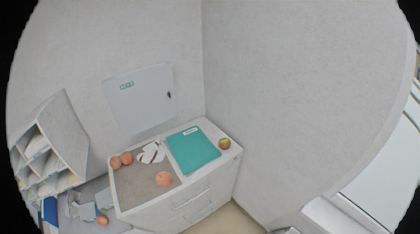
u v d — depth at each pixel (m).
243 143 0.745
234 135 0.793
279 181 0.589
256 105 0.560
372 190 0.205
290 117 0.436
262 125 0.572
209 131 0.846
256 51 0.450
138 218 0.415
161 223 0.581
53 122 0.192
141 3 0.384
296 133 0.434
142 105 0.582
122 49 0.453
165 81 0.607
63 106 0.280
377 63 0.123
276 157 0.561
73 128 0.338
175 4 0.487
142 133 0.738
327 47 0.239
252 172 0.774
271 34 0.367
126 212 0.367
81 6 0.182
